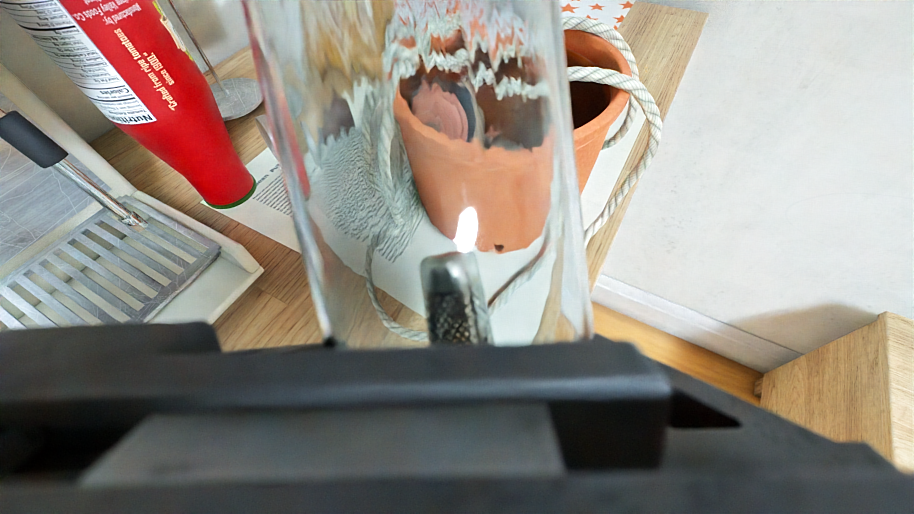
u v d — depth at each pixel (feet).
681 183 2.755
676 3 1.998
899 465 2.046
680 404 0.232
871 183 2.174
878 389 2.377
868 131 2.005
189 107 0.986
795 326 3.230
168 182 1.385
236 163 1.223
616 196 1.022
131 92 0.890
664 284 3.637
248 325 1.044
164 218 1.032
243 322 1.049
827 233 2.508
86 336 0.164
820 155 2.193
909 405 2.208
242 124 1.563
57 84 1.405
